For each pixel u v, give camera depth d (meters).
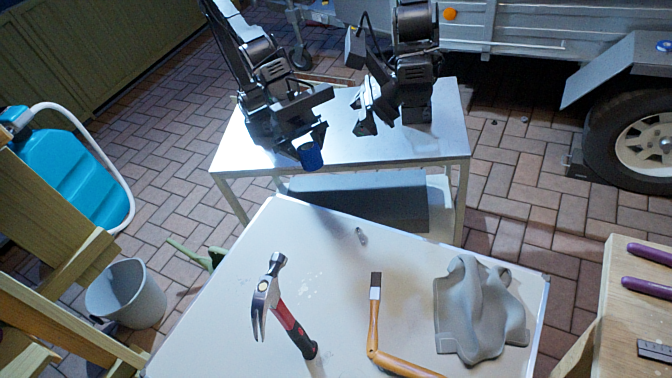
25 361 1.055
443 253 0.947
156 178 2.468
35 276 2.106
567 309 1.468
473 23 1.720
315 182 1.723
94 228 1.388
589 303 1.466
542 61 2.505
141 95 3.239
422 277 0.916
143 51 3.380
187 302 1.812
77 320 1.158
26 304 1.145
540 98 2.274
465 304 0.815
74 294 1.973
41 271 2.122
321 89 0.698
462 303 0.824
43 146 1.790
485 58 1.789
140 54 3.341
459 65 2.649
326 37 3.288
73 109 2.989
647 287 0.614
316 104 0.702
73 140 1.954
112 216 2.185
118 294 1.787
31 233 1.206
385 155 1.173
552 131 2.083
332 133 1.290
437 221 1.583
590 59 1.580
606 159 1.667
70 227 1.310
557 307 1.480
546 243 1.663
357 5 2.184
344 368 0.814
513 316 0.790
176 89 3.192
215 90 3.057
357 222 1.060
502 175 1.951
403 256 0.963
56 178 1.853
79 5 2.828
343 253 1.003
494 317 0.819
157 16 3.394
